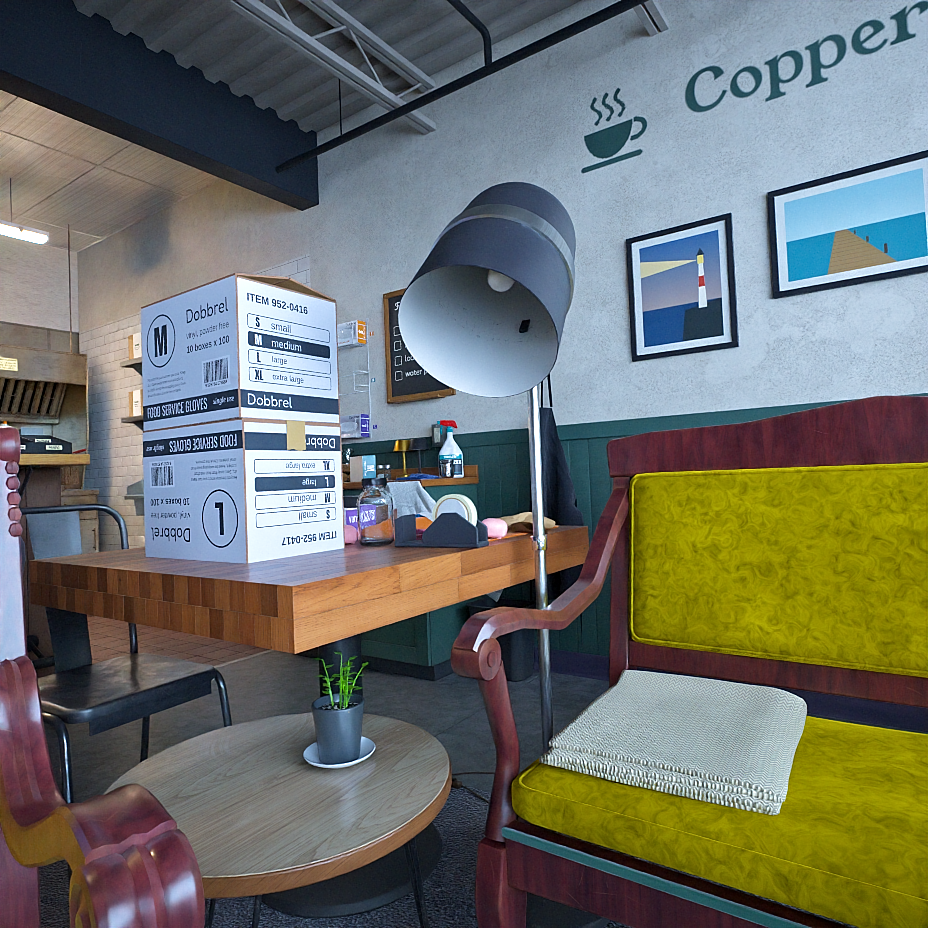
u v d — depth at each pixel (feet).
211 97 10.748
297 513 4.260
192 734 7.758
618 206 9.061
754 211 8.033
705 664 4.537
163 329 4.455
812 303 7.660
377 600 3.440
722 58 8.258
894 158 7.195
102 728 4.400
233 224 14.203
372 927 4.227
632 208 8.943
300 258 12.921
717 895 2.775
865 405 4.200
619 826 2.978
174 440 4.359
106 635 13.287
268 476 4.083
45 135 12.383
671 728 3.627
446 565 3.952
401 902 4.465
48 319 17.749
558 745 3.452
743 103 8.110
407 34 9.965
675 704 3.991
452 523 4.316
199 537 4.192
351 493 10.113
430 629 9.279
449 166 10.775
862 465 4.133
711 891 2.802
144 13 9.152
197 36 9.822
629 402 8.962
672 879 2.895
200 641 12.426
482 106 10.394
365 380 11.880
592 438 9.278
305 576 3.276
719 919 2.739
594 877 3.068
